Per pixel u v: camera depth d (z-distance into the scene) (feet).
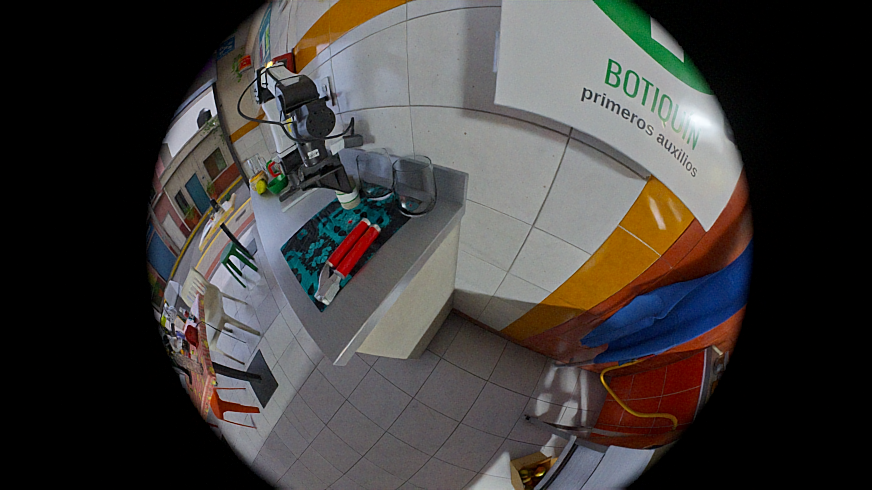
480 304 2.597
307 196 1.451
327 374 2.507
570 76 0.241
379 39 0.561
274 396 1.602
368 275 0.922
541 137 0.720
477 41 0.463
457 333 3.393
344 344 0.667
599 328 1.366
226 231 3.021
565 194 0.857
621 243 0.785
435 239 1.104
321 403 1.997
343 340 0.679
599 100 0.241
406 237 1.102
